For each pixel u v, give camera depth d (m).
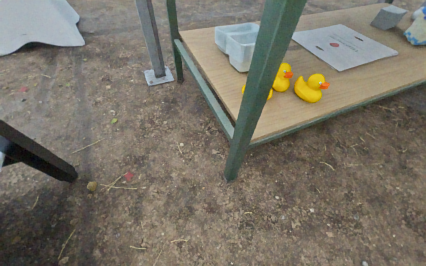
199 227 0.562
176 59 0.875
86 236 0.530
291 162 0.728
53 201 0.584
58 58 1.065
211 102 0.557
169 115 0.842
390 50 0.788
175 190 0.630
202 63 0.653
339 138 0.819
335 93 0.593
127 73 1.017
